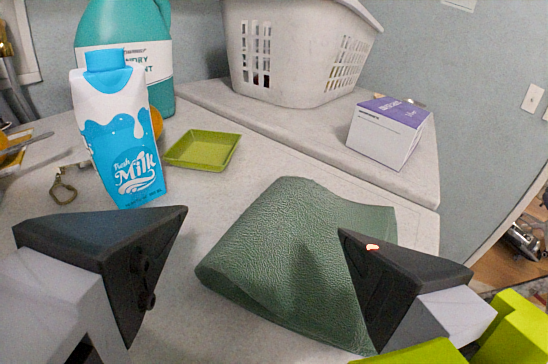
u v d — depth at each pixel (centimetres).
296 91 46.2
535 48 51.8
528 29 50.7
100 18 18.1
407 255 6.6
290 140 36.2
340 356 10.0
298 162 29.5
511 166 72.3
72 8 26.6
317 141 36.2
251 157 28.4
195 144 27.6
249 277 11.8
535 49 52.0
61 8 24.5
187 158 24.5
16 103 23.0
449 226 98.5
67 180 16.0
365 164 32.2
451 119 81.1
